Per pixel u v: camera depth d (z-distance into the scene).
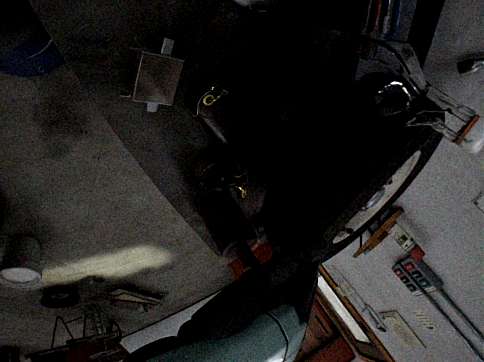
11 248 1.031
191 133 0.296
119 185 1.332
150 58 0.179
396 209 0.700
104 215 1.425
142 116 0.244
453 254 0.506
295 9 0.238
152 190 1.508
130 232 1.681
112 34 0.171
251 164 0.406
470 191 0.400
